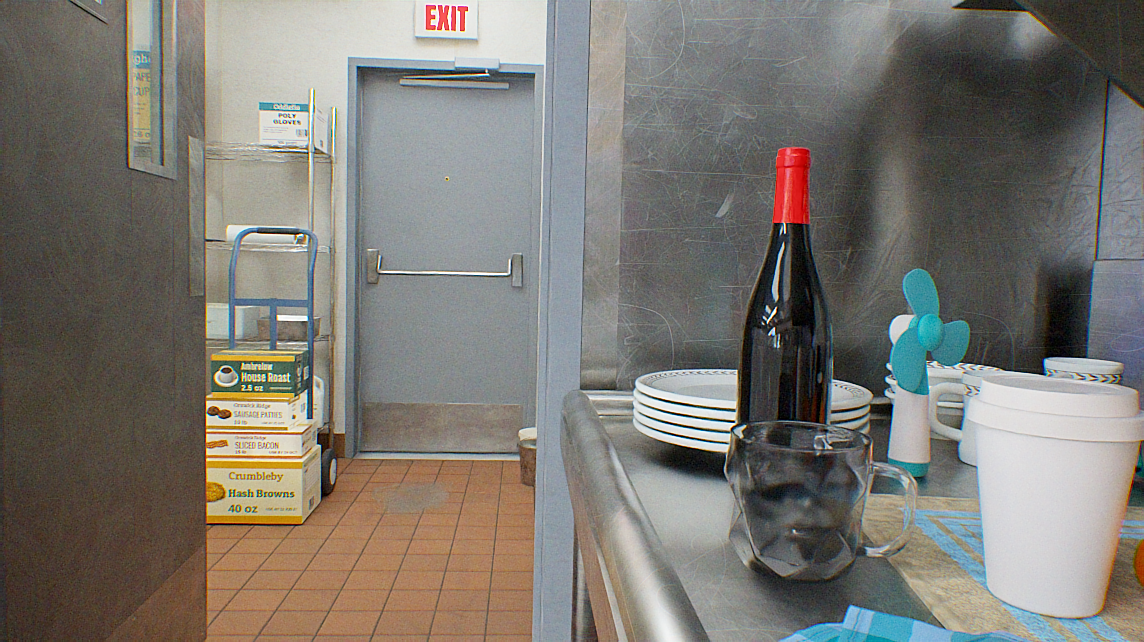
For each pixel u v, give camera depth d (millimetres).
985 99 1142
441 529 3175
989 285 1160
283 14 4115
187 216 2001
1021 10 1048
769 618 448
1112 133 1139
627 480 628
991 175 1150
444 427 4419
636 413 879
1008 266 1160
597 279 1125
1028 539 446
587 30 1100
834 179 1137
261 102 3772
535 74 4202
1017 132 1148
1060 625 439
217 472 3144
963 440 833
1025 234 1158
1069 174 1156
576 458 808
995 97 1143
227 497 3153
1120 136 1124
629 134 1117
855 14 1124
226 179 4152
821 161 1135
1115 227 1130
